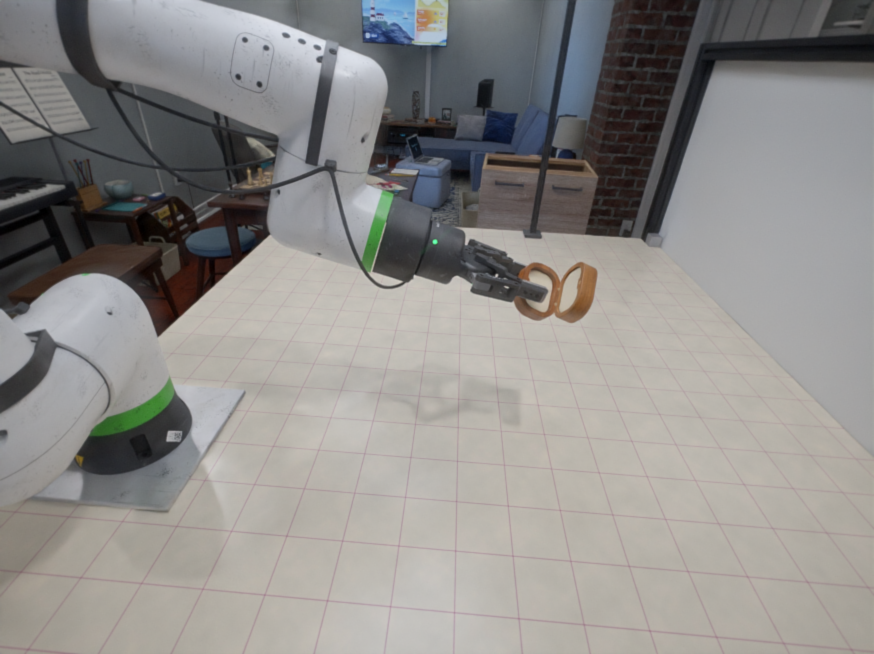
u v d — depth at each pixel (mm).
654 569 535
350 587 502
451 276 554
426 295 1119
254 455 659
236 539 546
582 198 2315
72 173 2538
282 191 494
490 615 483
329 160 466
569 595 505
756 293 1004
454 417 746
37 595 482
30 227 2303
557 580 519
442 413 753
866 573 542
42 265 2385
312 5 5815
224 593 491
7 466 383
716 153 1198
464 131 5575
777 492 641
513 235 1526
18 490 398
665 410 783
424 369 856
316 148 459
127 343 534
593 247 1460
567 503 610
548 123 1335
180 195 3572
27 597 479
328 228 506
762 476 665
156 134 3236
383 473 640
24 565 508
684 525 588
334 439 692
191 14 401
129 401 579
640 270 1313
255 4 4666
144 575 504
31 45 383
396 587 505
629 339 981
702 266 1227
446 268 546
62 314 490
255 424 713
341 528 564
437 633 466
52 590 486
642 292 1186
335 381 814
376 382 816
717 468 675
